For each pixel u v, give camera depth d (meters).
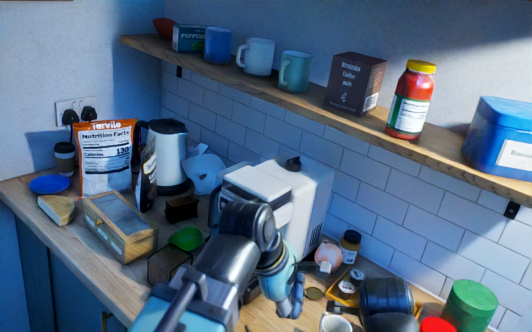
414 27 1.041
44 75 1.369
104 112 1.586
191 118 1.656
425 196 1.122
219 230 0.541
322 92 1.175
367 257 1.286
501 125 0.788
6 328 1.611
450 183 1.071
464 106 1.013
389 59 1.101
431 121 1.071
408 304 0.534
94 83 1.512
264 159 1.461
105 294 1.019
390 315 0.524
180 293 0.406
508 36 0.920
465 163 0.860
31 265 1.479
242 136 1.501
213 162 1.502
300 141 1.341
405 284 0.555
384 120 1.032
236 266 0.483
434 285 1.169
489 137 0.806
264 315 1.029
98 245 1.170
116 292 1.028
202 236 1.196
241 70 1.264
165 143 1.382
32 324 1.653
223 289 0.451
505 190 0.793
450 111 1.036
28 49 1.303
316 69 1.249
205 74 1.233
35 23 1.291
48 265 1.361
